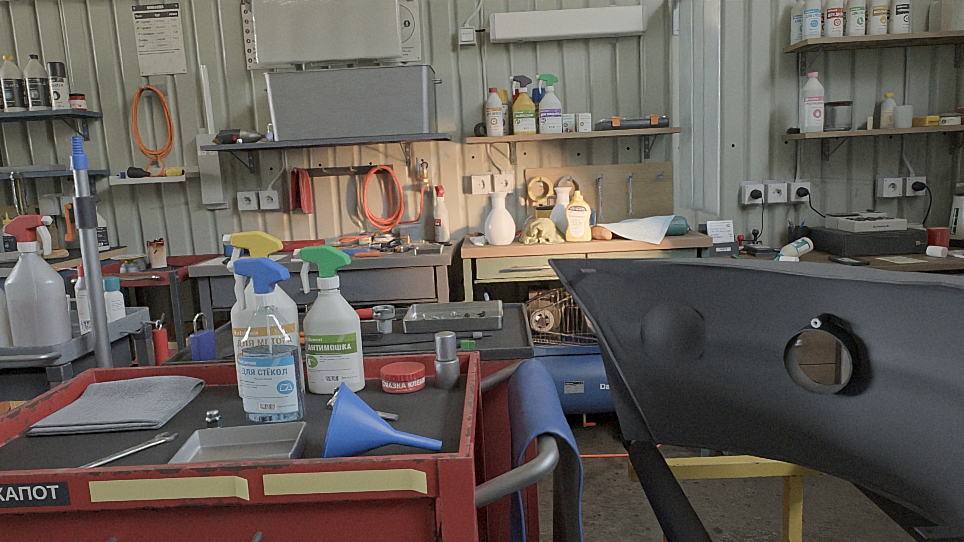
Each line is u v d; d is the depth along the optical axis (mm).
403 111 2723
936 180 3033
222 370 1220
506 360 1236
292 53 2898
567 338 2942
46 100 2906
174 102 3050
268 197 3062
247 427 938
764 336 1105
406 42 2978
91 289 1302
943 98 2978
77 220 1279
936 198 3045
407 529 822
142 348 1600
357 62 2994
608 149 3037
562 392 2808
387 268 2601
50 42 3008
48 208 3064
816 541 2090
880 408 989
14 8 2988
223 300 2631
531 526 1285
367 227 3111
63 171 2851
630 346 1194
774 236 3086
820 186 3050
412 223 3066
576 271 1195
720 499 2370
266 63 2911
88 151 3078
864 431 1009
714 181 3050
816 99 2768
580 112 3014
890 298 956
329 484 792
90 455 936
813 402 1071
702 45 2962
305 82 2707
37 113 2816
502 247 2559
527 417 919
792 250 2676
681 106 3003
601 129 2810
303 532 825
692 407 1167
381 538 825
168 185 3095
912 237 2709
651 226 2589
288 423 943
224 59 3009
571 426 3085
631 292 1180
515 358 1236
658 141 3028
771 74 2987
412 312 1574
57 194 3106
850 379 1001
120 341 1559
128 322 1515
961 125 2759
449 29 2970
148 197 3105
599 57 2977
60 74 2856
